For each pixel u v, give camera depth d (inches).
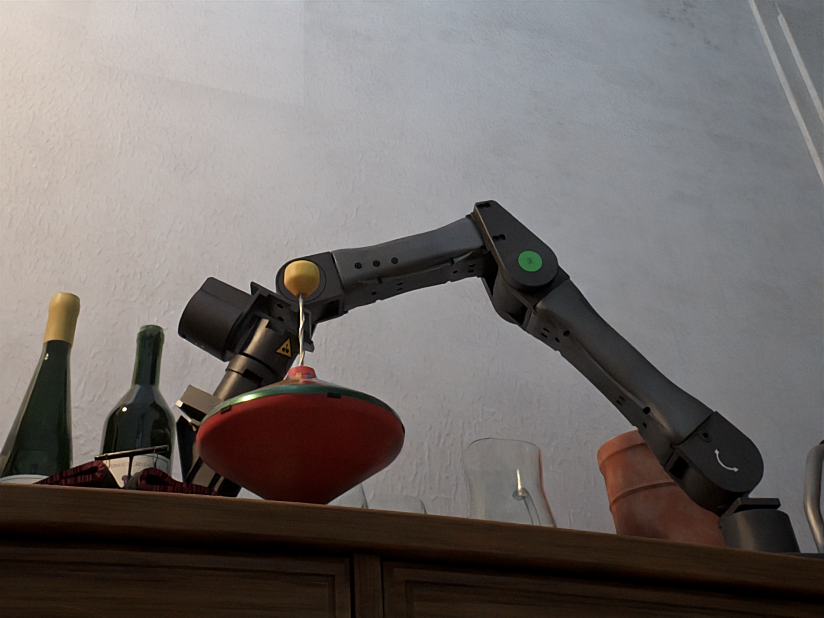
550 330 42.07
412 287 43.99
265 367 40.39
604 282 60.00
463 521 28.12
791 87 78.38
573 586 28.53
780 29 82.94
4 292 46.50
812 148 74.68
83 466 26.42
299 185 56.30
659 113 71.79
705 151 70.94
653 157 68.61
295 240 53.90
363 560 26.97
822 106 77.35
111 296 48.18
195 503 25.84
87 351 46.14
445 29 69.24
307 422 30.97
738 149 72.35
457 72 66.95
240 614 24.97
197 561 25.36
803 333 63.22
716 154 71.15
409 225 57.36
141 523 25.11
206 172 54.58
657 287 61.28
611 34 75.63
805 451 57.55
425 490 47.84
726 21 82.04
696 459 38.17
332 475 31.87
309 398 30.85
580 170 65.28
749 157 72.21
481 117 65.07
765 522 36.79
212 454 32.62
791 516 54.52
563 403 53.65
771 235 67.85
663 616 28.95
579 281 59.34
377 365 50.99
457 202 59.76
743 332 61.49
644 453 44.87
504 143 64.33
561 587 28.37
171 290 49.47
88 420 44.28
